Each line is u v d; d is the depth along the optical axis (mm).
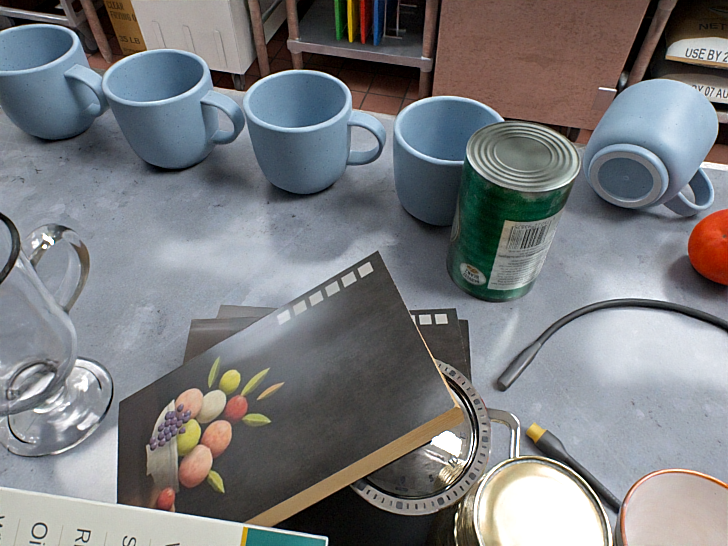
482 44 1693
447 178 397
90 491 317
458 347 341
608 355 377
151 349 378
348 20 1956
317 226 455
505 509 223
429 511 244
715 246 392
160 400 302
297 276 421
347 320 279
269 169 452
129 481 278
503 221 342
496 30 1650
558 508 224
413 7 2225
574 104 1764
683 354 377
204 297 407
